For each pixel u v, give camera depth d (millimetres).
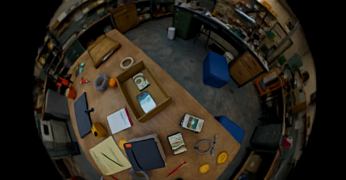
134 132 353
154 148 249
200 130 364
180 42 1767
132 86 435
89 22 767
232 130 862
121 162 267
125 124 353
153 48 1603
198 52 1708
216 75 1137
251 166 586
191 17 1182
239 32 970
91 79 413
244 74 1198
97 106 361
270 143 518
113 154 276
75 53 788
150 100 405
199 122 379
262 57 817
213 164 319
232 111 1297
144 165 214
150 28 1923
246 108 1357
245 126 1206
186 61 1559
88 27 712
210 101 1318
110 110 370
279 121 752
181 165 308
